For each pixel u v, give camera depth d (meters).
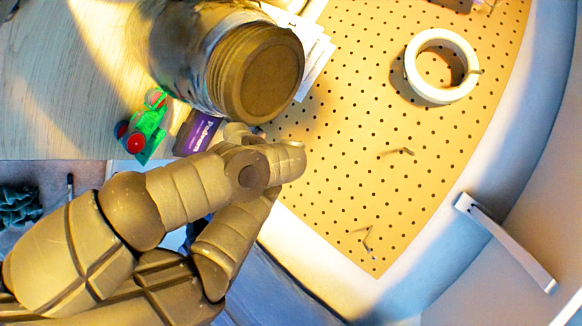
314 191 0.380
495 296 0.156
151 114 0.277
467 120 0.269
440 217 0.303
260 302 0.369
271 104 0.161
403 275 0.325
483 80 0.254
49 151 0.177
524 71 0.231
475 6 0.246
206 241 0.053
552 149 0.185
